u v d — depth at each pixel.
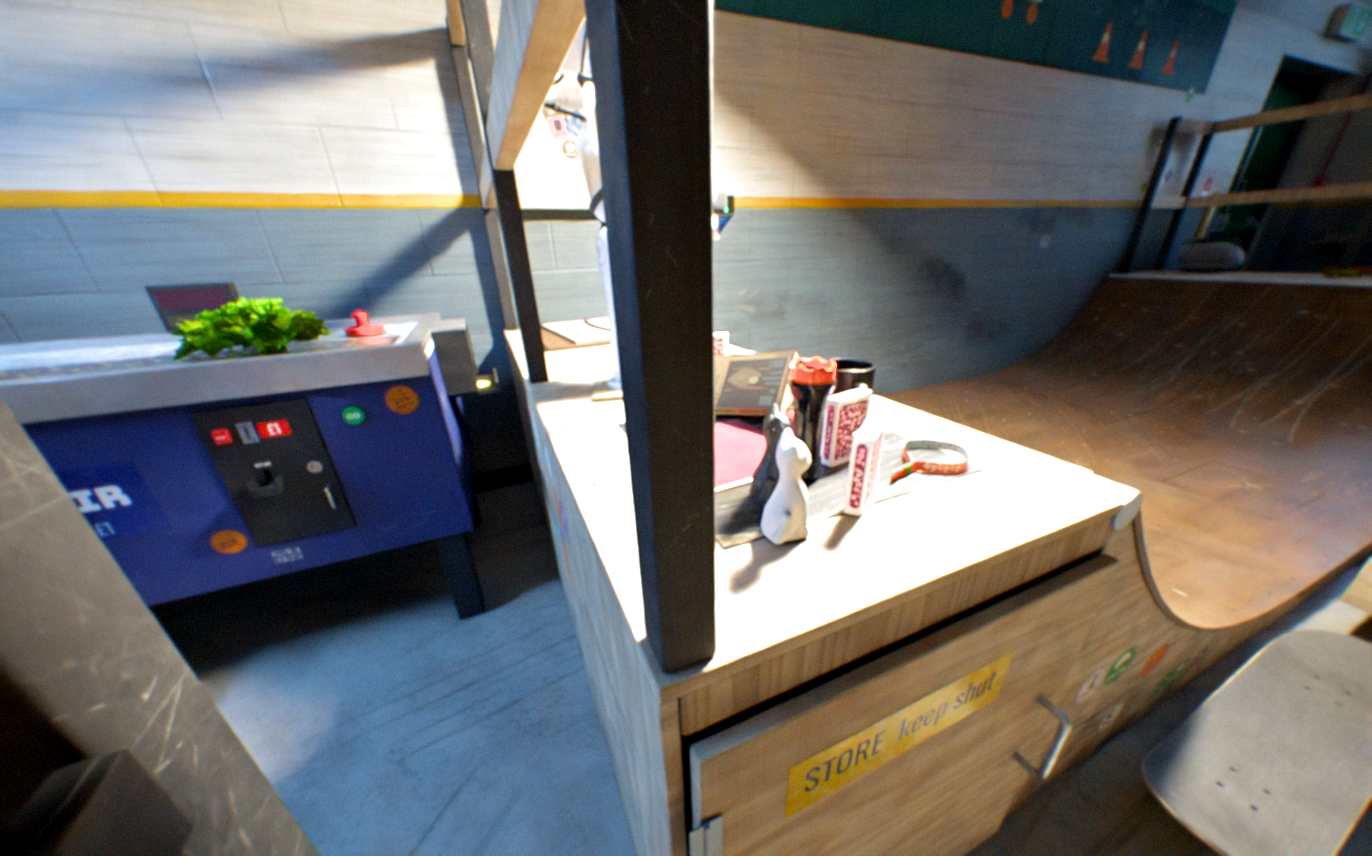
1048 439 2.126
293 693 1.120
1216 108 3.127
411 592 1.443
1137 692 0.893
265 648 1.253
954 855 0.720
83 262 1.321
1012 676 0.531
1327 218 4.138
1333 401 2.151
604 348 1.405
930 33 2.098
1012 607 0.471
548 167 1.694
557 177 1.715
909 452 0.643
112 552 0.929
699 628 0.318
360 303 1.618
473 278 1.729
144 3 1.197
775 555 0.444
